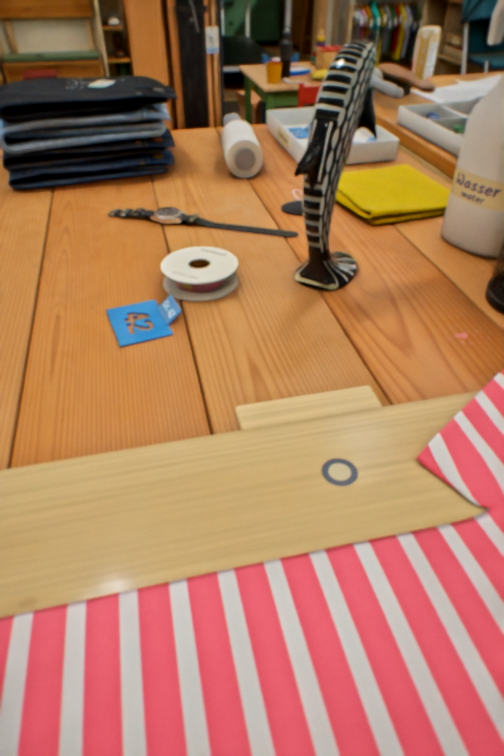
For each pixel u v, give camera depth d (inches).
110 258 22.40
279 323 18.55
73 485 12.23
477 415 13.61
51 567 10.64
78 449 14.00
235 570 10.46
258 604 9.86
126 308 19.25
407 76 43.10
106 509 11.71
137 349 17.41
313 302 19.61
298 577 10.29
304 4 256.33
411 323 18.49
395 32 180.37
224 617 9.67
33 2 164.32
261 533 11.21
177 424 14.70
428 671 8.94
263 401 15.41
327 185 17.36
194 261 20.65
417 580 10.20
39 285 20.83
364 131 35.38
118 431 14.51
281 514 11.58
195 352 17.31
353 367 16.61
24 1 163.72
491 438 13.02
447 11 163.23
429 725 8.34
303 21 260.58
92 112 28.24
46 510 11.70
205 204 26.91
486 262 21.91
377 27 178.03
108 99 26.86
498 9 18.87
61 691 8.74
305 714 8.46
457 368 16.54
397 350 17.29
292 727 8.32
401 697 8.64
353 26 177.13
